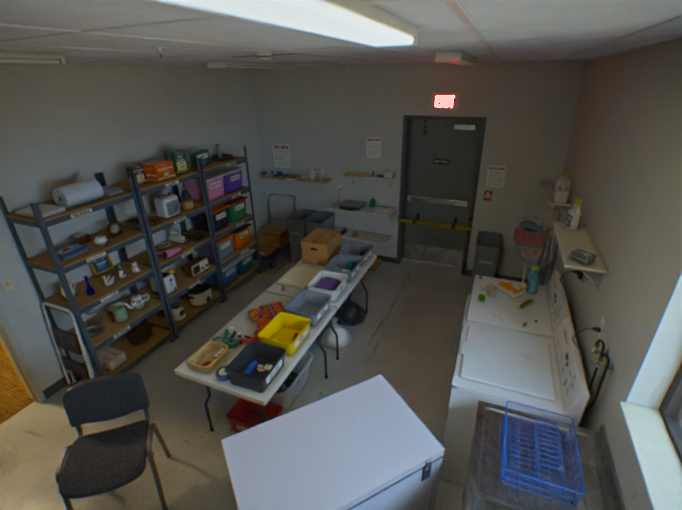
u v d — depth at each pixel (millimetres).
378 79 4638
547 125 4143
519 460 1765
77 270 3374
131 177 3238
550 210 4491
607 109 2766
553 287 2989
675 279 1415
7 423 3036
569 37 1647
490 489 1644
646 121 1958
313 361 3699
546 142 4215
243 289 4988
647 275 1665
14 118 2749
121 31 1254
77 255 2999
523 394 2112
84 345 3158
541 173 4365
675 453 1430
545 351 2408
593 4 895
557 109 4045
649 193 1783
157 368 3628
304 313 2958
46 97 2925
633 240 1890
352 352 3814
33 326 3093
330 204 5641
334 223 5647
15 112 2749
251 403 3088
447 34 1524
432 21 1169
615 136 2468
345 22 795
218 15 980
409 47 2157
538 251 3920
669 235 1518
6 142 2726
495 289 3081
